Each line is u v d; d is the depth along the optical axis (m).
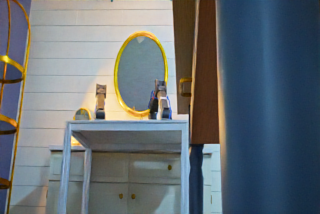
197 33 0.721
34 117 3.390
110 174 2.736
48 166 3.268
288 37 0.170
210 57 0.801
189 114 1.448
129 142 2.660
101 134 2.508
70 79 3.462
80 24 3.602
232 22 0.185
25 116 3.399
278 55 0.168
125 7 3.616
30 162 3.285
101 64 3.479
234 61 0.179
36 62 3.530
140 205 2.664
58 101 3.414
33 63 3.530
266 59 0.169
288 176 0.155
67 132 2.303
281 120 0.161
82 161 2.775
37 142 3.328
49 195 2.731
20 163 3.289
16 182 3.248
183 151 2.175
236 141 0.170
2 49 3.128
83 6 3.651
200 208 1.363
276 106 0.163
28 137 3.345
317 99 0.168
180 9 0.901
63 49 3.546
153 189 2.691
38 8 3.680
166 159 2.737
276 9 0.173
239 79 0.175
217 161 3.175
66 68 3.493
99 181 2.733
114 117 3.338
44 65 3.517
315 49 0.174
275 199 0.154
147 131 2.259
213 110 1.089
